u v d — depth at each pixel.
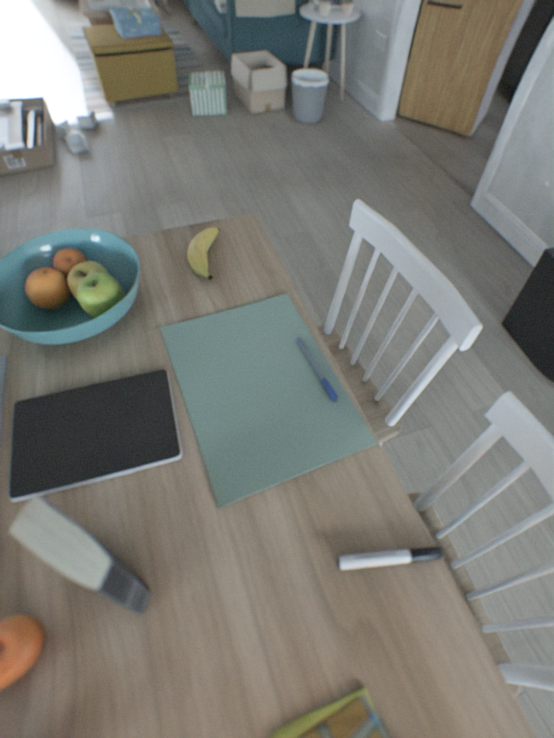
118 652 0.478
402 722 0.450
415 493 0.909
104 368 0.715
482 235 2.217
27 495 0.574
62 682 0.460
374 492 0.605
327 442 0.644
